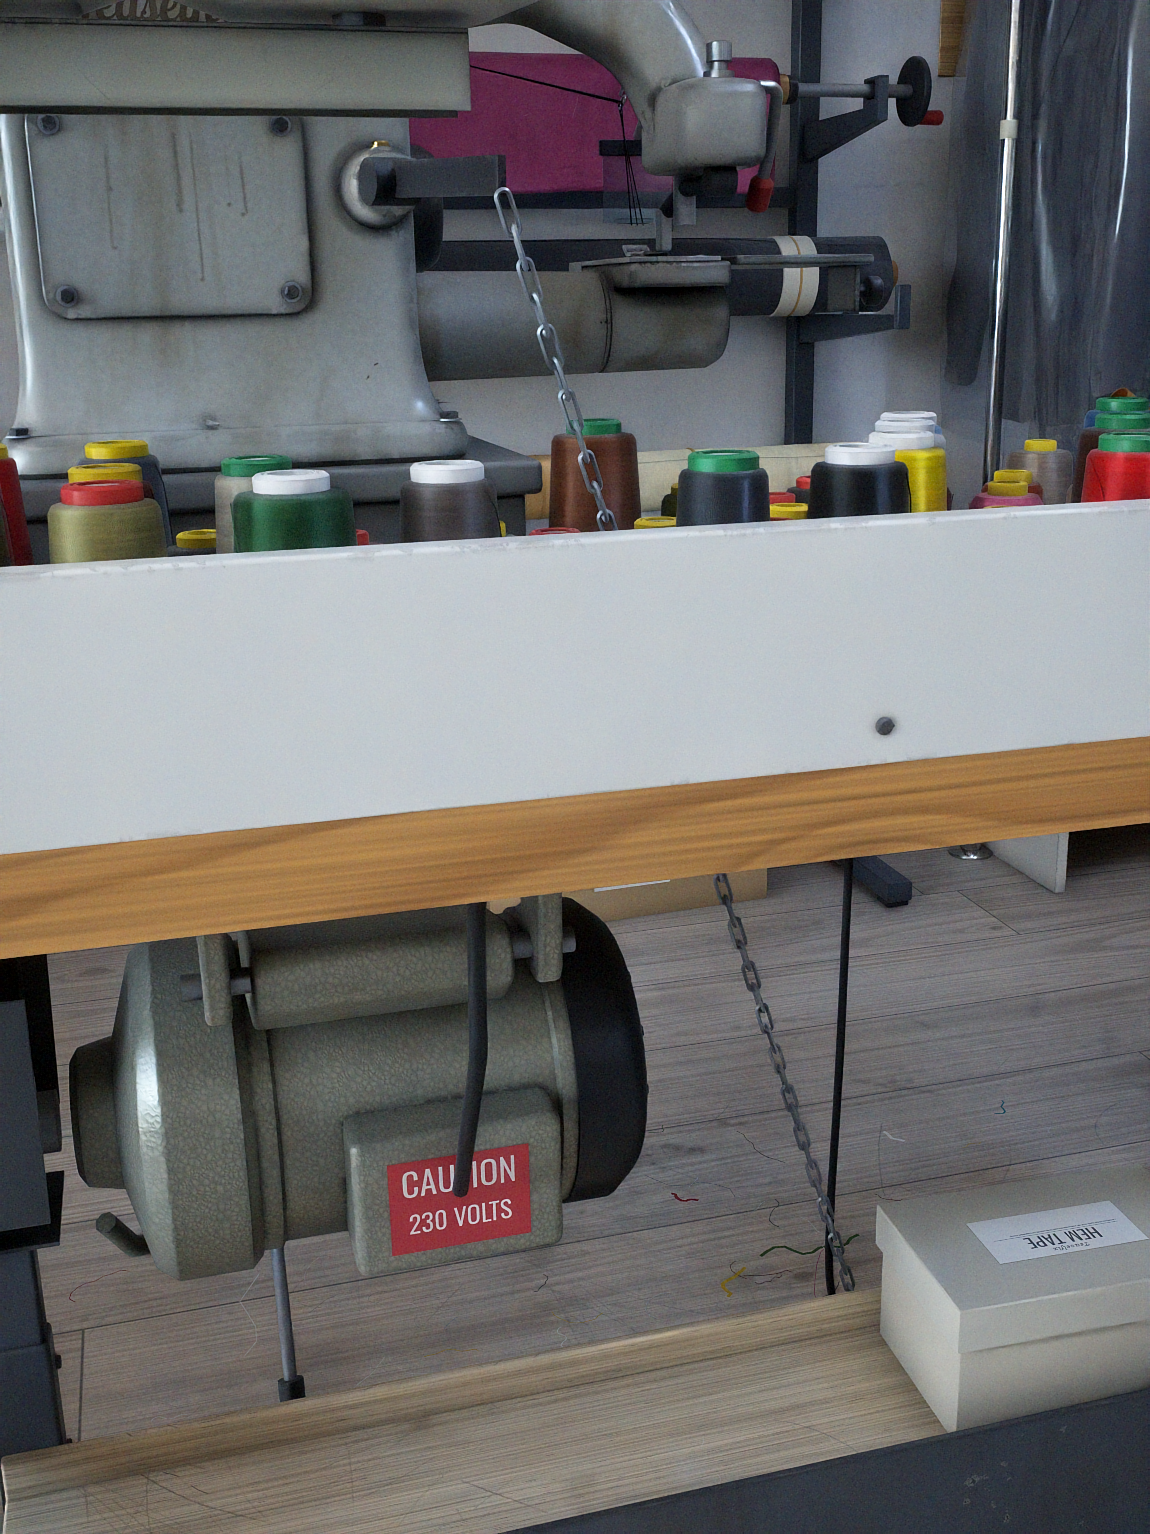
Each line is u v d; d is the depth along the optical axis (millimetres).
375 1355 1389
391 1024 795
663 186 2121
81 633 510
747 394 2583
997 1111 1780
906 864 2554
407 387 819
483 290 985
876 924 2314
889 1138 1728
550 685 559
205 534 662
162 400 788
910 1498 814
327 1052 783
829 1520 803
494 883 574
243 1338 1416
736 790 590
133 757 526
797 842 603
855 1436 848
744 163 913
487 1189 776
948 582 590
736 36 2425
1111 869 2513
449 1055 795
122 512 532
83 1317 1450
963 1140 1721
